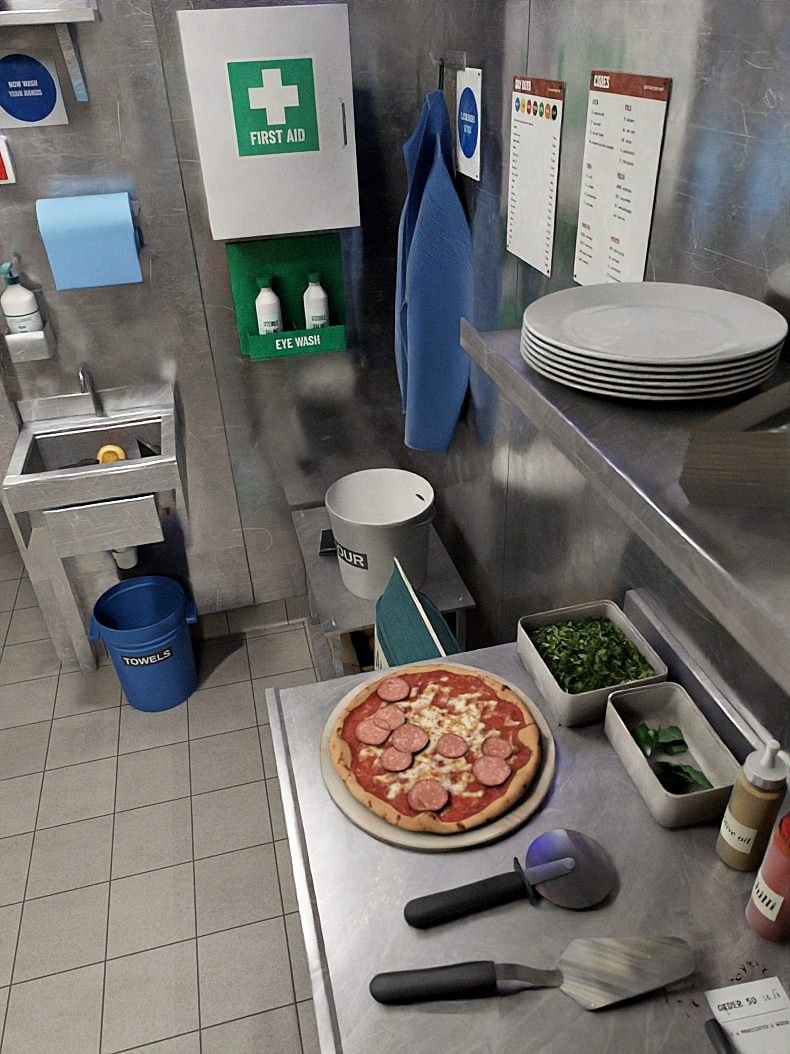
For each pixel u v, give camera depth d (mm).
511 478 1733
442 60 1620
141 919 1826
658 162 998
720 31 850
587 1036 766
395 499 2166
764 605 501
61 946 1780
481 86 1529
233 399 2239
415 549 1999
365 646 2549
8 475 1868
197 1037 1609
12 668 2564
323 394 2299
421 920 855
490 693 1129
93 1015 1652
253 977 1705
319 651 2548
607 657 1125
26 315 1898
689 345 773
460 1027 777
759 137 819
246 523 2463
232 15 1649
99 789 2143
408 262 1818
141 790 2134
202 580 2535
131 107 1810
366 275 2146
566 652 1148
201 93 1709
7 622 2765
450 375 1926
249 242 2020
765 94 800
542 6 1234
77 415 2143
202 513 2407
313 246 2064
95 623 2294
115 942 1782
